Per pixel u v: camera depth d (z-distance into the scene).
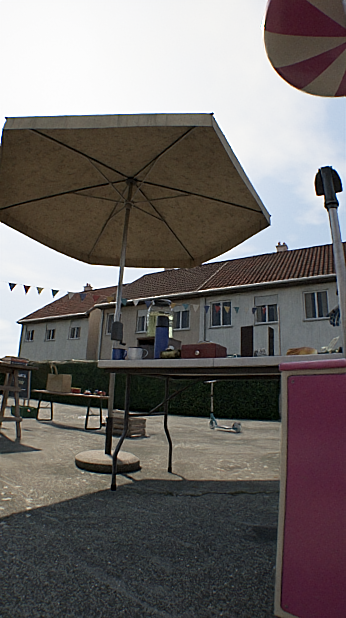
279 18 0.837
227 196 2.700
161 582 0.795
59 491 1.550
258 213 2.810
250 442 3.690
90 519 1.226
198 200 2.906
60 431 3.815
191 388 8.369
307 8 0.787
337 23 0.807
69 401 10.452
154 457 2.671
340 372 0.474
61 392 4.658
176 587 0.773
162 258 3.841
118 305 2.560
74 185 2.752
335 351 6.876
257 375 2.034
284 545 0.454
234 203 2.804
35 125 1.718
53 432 3.669
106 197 3.025
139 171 2.699
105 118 1.728
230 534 1.141
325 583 0.401
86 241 3.581
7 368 3.034
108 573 0.824
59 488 1.600
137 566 0.877
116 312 2.546
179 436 4.118
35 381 11.559
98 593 0.722
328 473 0.445
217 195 2.740
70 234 3.386
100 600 0.694
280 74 1.048
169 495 1.638
